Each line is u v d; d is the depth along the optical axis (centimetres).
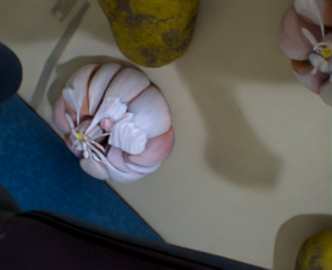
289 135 35.1
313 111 34.0
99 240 7.6
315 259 34.3
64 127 36.9
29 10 38.6
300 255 35.1
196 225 40.0
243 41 34.0
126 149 36.1
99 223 39.3
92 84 35.6
